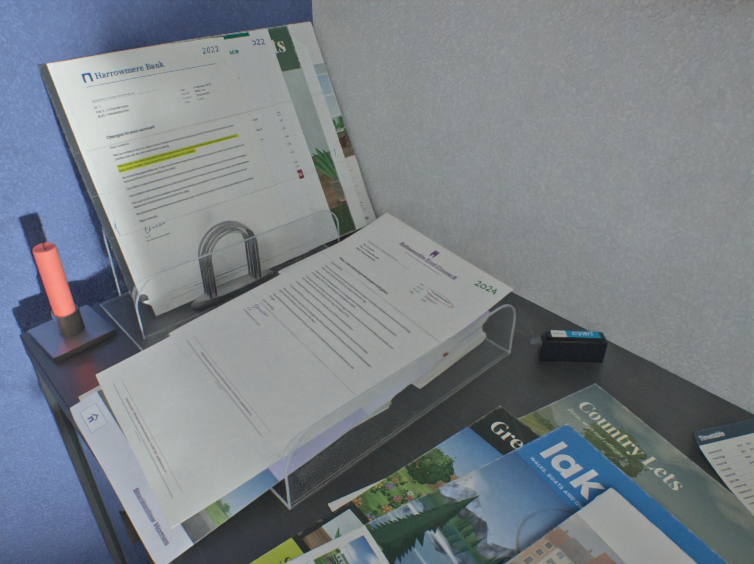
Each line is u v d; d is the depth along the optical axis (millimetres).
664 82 526
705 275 563
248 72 774
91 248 756
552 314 705
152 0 685
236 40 766
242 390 557
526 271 726
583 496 485
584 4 553
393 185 848
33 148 661
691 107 517
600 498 468
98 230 753
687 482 499
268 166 785
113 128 669
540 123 636
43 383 688
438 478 502
